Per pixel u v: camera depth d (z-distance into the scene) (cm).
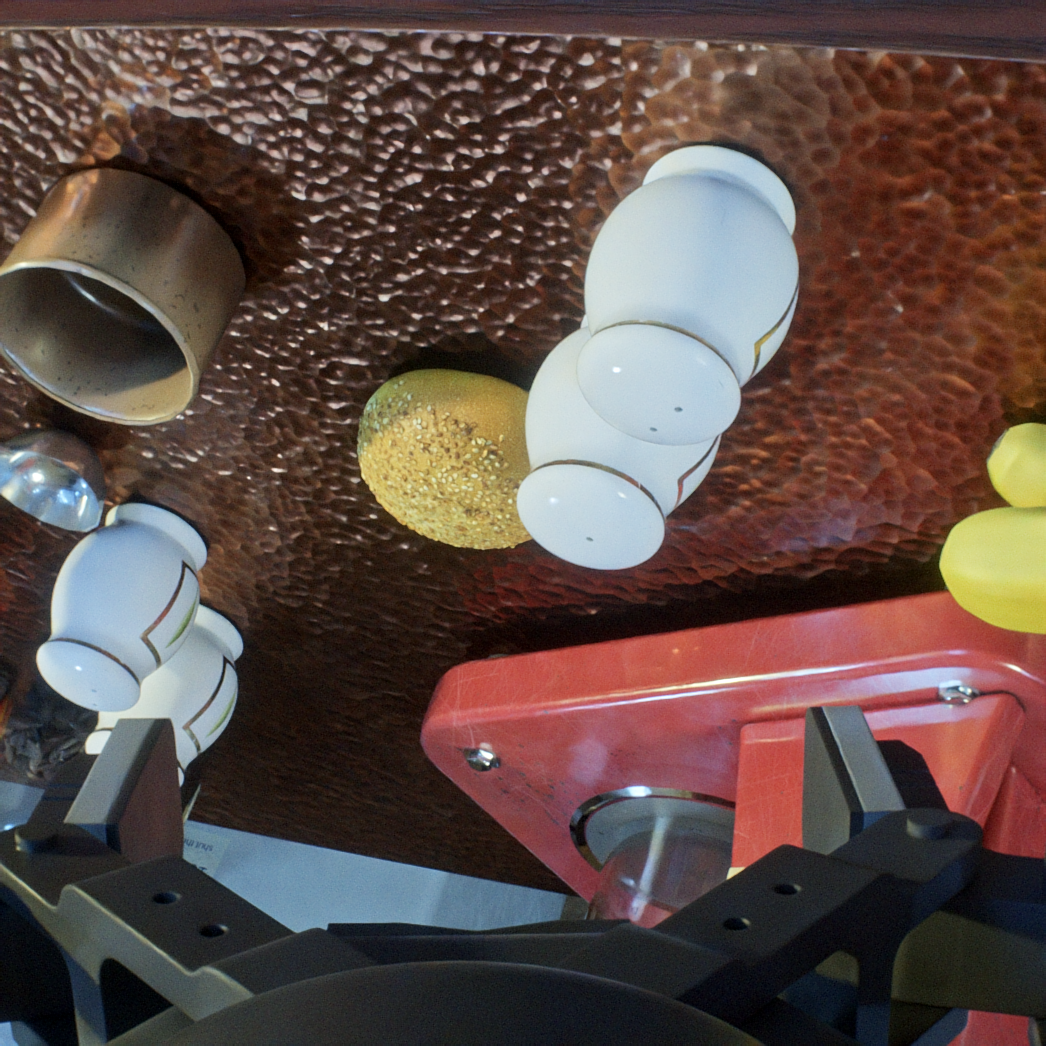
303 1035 12.4
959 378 54.7
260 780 91.0
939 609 60.4
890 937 19.2
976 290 51.7
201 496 72.2
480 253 56.7
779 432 59.1
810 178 50.3
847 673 61.4
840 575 64.0
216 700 77.0
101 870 20.3
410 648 76.6
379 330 61.0
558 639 72.6
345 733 84.3
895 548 62.0
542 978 13.0
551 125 51.7
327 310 61.0
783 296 48.5
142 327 63.4
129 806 22.4
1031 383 53.9
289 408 65.9
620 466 52.2
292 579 75.0
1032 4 46.3
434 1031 12.2
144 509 73.4
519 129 52.1
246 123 55.1
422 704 80.0
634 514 52.1
